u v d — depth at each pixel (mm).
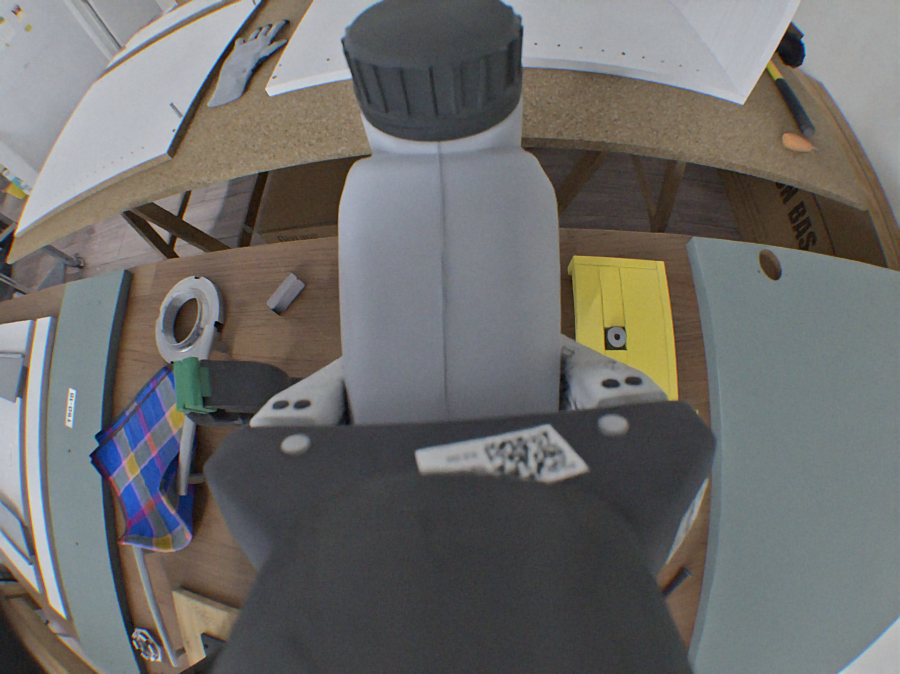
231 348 330
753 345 277
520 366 88
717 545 237
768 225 958
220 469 60
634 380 85
